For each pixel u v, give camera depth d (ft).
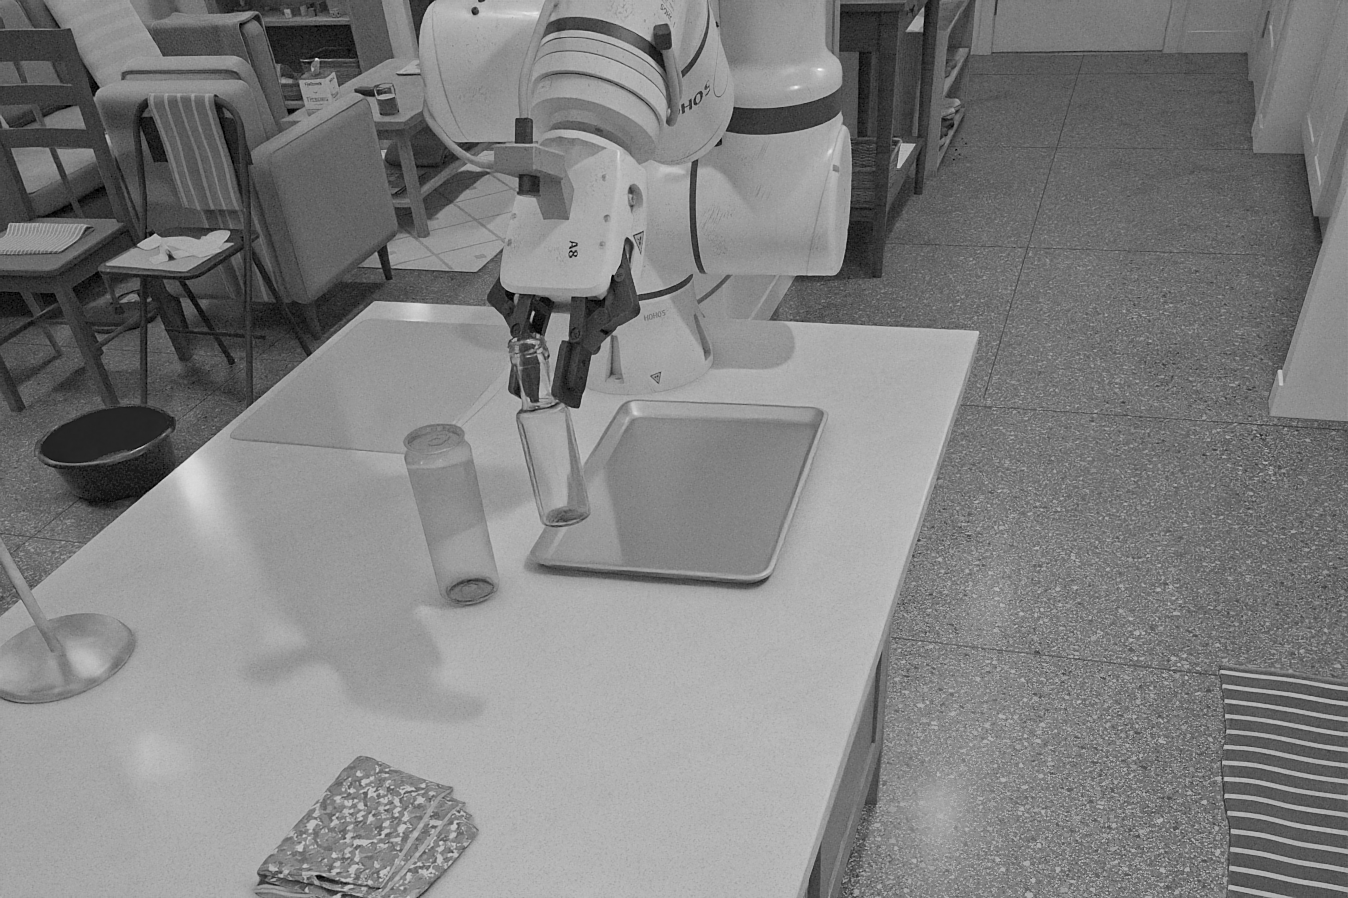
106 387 12.075
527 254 2.775
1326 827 7.019
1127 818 7.217
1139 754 7.608
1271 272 12.784
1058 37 19.505
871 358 5.094
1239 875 6.788
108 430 11.506
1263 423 10.495
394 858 3.073
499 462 4.675
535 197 2.637
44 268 11.233
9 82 15.099
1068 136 16.557
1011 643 8.523
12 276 11.434
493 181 16.950
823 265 4.570
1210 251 13.311
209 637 3.957
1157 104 17.300
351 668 3.774
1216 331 11.865
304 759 3.472
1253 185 14.678
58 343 13.565
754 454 4.561
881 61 11.904
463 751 3.445
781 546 3.992
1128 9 18.971
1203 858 6.944
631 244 2.764
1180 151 15.770
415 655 3.799
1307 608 8.560
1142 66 18.758
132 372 13.115
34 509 11.030
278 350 13.252
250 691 3.727
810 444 4.579
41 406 12.651
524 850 3.140
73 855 3.254
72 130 11.581
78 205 13.299
